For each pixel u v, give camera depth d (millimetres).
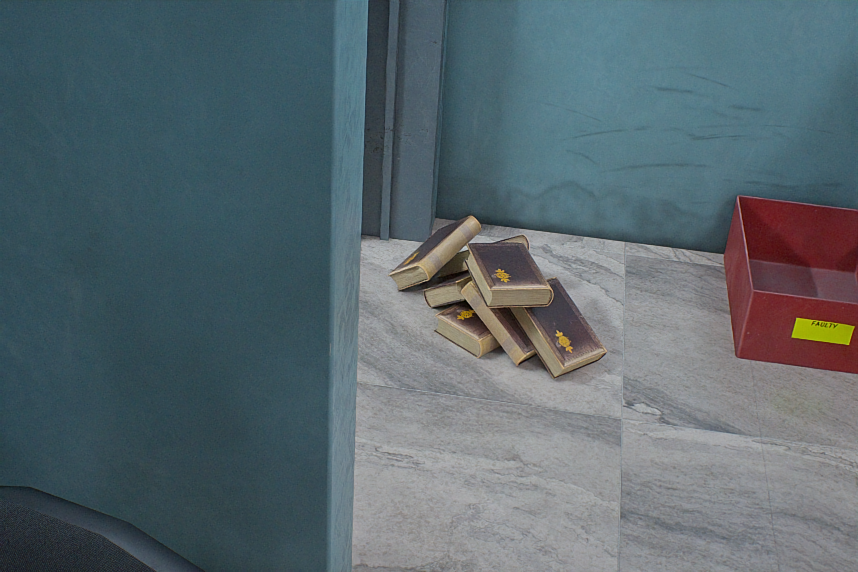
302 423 1341
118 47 1127
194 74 1130
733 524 1858
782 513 1886
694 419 2087
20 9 1122
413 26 2315
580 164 2547
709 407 2120
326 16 1078
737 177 2505
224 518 1443
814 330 2197
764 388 2179
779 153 2461
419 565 1745
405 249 2544
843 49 2323
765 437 2054
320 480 1384
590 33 2389
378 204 2541
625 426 2059
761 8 2306
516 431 2030
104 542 493
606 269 2520
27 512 509
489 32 2422
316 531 1429
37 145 1200
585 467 1959
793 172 2478
